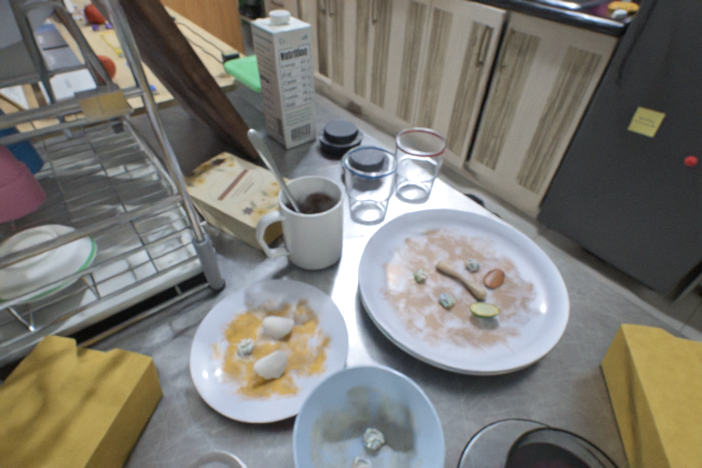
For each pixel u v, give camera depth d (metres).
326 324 0.417
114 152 0.646
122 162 0.624
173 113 0.793
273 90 0.634
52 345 0.331
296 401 0.352
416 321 0.417
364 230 0.542
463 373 0.364
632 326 0.356
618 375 0.358
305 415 0.307
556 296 0.432
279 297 0.443
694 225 1.205
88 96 0.267
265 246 0.449
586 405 0.367
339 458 0.320
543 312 0.426
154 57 0.567
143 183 0.583
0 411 0.289
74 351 0.325
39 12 0.433
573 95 1.364
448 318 0.421
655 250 1.329
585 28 1.262
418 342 0.395
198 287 0.445
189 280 0.470
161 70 0.607
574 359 0.402
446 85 1.768
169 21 0.454
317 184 0.480
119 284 0.440
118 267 0.459
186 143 0.707
